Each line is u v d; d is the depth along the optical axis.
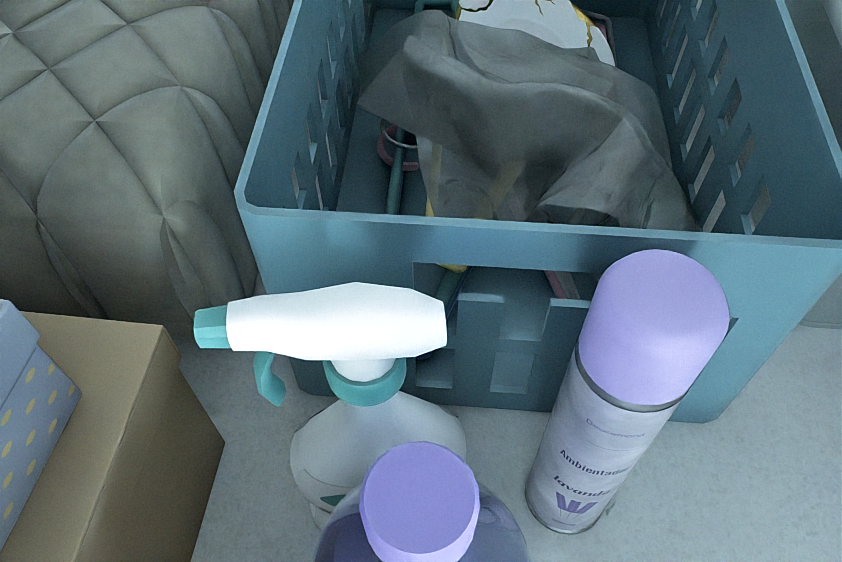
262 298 0.246
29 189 0.385
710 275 0.263
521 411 0.483
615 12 0.733
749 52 0.455
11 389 0.280
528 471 0.458
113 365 0.339
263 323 0.241
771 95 0.418
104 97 0.386
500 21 0.640
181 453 0.397
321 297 0.246
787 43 0.401
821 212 0.352
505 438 0.472
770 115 0.418
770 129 0.417
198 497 0.431
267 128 0.369
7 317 0.268
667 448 0.466
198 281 0.422
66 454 0.313
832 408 0.481
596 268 0.339
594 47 0.656
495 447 0.468
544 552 0.429
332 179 0.571
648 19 0.722
